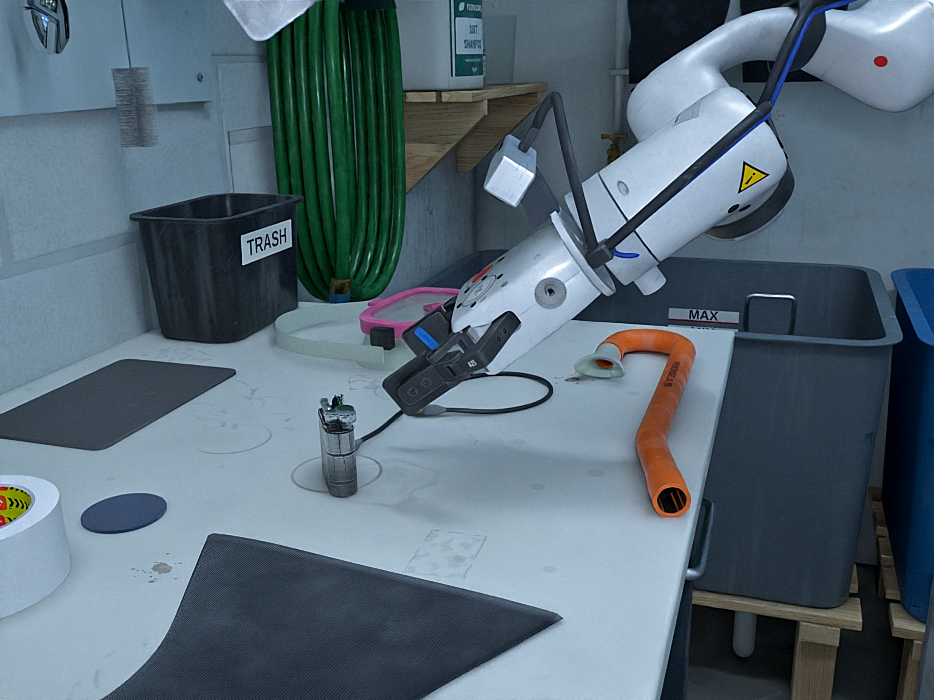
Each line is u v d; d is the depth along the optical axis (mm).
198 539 644
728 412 1625
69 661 515
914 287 2003
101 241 1070
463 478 729
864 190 2040
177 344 1094
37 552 568
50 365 1008
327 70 1315
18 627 548
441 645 511
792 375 1567
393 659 499
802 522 1648
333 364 1010
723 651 1969
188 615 545
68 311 1027
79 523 670
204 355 1051
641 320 2220
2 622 553
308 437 815
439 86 1682
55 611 563
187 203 1166
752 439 1627
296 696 472
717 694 1838
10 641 534
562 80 2179
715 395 894
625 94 2143
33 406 892
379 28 1512
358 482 726
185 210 1163
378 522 662
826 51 677
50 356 1007
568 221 648
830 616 1676
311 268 1440
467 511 675
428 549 624
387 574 582
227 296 1073
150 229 1065
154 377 968
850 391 1545
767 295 1651
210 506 692
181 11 1147
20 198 950
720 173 580
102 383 953
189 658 504
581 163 2222
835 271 2051
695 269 2148
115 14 1037
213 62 1249
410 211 1939
